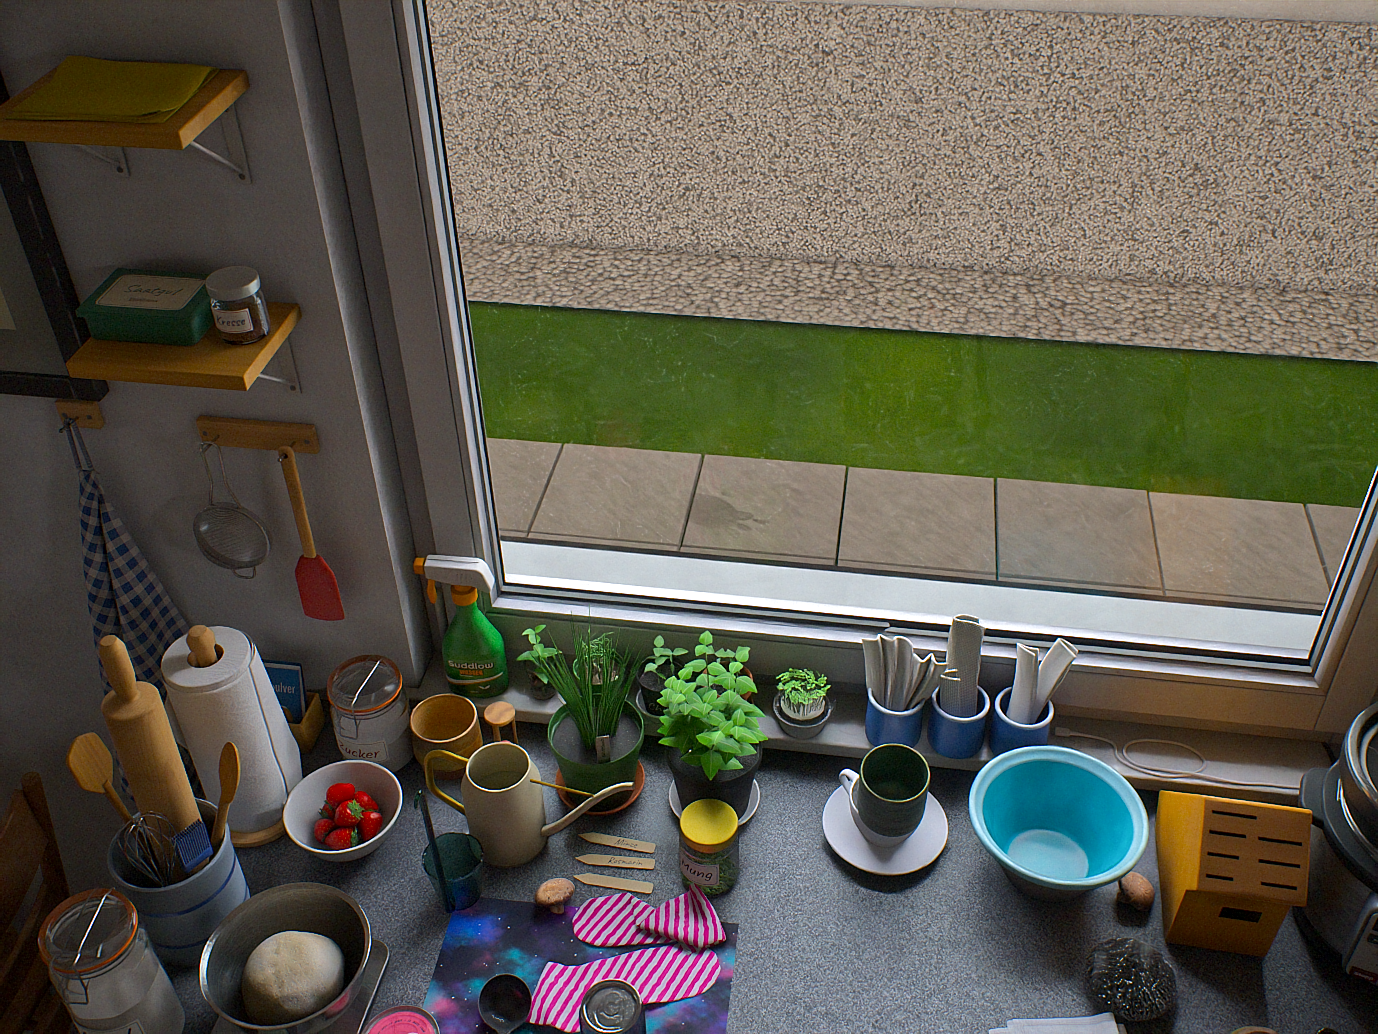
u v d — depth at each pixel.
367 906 1.632
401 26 1.329
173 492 1.698
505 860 1.660
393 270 1.502
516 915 1.618
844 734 1.775
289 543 1.721
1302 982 1.533
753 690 1.640
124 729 1.402
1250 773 1.713
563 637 1.821
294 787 1.729
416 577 1.812
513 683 1.856
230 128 1.364
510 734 1.843
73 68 1.307
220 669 1.563
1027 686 1.705
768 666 1.794
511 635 1.835
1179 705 1.722
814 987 1.538
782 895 1.635
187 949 1.542
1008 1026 1.494
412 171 1.423
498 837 1.632
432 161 1.426
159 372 1.386
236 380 1.377
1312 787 1.521
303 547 1.660
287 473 1.591
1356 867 1.438
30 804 1.811
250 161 1.388
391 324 1.572
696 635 1.780
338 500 1.662
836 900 1.628
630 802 1.725
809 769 1.786
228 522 1.631
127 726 1.400
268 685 1.639
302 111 1.351
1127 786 1.627
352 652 1.831
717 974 1.550
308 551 1.662
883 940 1.584
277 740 1.673
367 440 1.597
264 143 1.373
